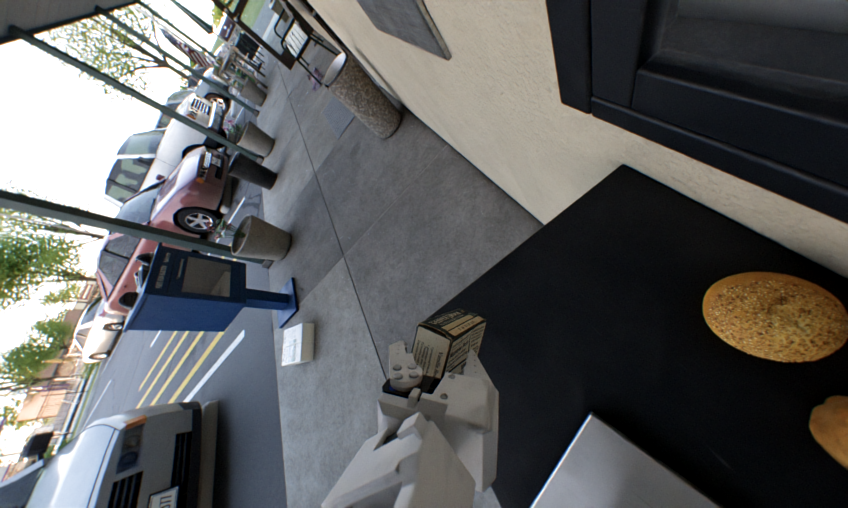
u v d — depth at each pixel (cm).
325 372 172.4
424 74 75.2
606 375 26.5
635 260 27.6
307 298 214.4
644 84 12.5
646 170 28.6
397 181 181.3
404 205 169.2
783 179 10.7
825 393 18.6
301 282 228.8
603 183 31.6
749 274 21.1
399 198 174.6
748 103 9.6
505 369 32.7
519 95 38.8
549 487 25.6
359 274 178.9
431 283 137.2
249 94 553.1
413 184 169.4
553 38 14.9
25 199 161.7
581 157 38.1
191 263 183.9
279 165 368.6
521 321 33.1
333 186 242.0
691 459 21.6
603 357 27.0
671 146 14.1
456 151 153.1
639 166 29.0
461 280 126.1
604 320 27.8
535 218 111.9
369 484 9.1
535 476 27.8
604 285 28.7
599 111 16.5
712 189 23.2
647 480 21.7
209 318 176.3
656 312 25.4
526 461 28.7
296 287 232.1
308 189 277.6
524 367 31.4
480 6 29.8
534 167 59.6
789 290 18.9
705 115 11.3
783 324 18.5
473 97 56.2
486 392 13.4
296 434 173.4
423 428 9.6
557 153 43.8
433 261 140.6
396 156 190.7
